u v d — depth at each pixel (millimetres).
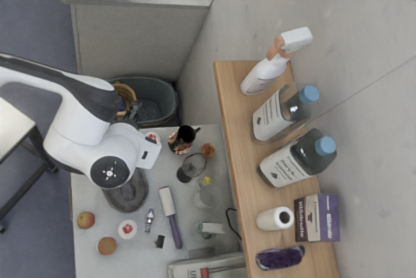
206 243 1399
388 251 717
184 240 1380
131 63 2001
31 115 2135
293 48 752
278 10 1059
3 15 2265
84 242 1284
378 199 733
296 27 975
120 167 672
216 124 1561
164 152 1460
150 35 1764
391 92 684
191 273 1142
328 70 858
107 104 671
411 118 645
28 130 1346
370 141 744
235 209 1324
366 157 758
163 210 1391
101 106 663
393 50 673
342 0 796
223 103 917
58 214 2019
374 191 742
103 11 1534
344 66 804
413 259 661
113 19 1598
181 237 1380
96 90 662
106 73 2067
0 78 639
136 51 1887
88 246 1283
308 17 920
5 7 2284
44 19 2331
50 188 2047
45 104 2176
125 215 1348
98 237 1301
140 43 1819
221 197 1470
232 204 1474
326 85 869
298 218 857
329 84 858
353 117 787
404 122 660
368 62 735
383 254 730
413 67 634
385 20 686
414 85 635
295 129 804
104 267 1278
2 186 1984
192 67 1961
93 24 1610
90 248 1283
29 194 2009
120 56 1911
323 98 883
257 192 871
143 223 1357
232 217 1458
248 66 970
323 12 861
